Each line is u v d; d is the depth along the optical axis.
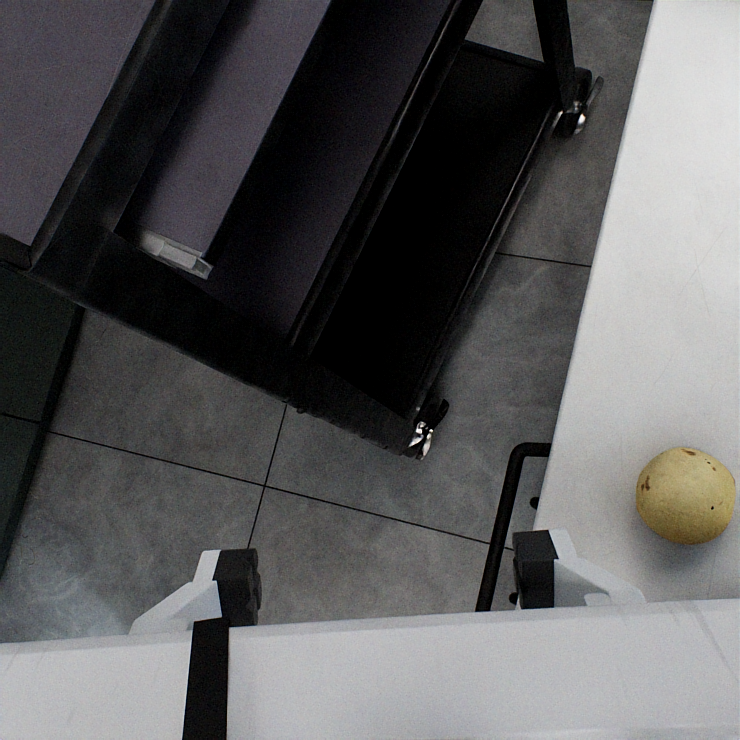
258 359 0.860
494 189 1.416
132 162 0.602
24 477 1.743
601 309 0.596
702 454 0.528
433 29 0.963
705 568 0.545
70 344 1.793
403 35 0.972
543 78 1.432
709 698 0.172
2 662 0.195
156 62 0.586
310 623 0.201
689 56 0.616
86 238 0.589
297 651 0.191
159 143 0.672
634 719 0.168
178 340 0.726
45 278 0.573
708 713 0.168
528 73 1.441
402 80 0.961
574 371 0.592
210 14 0.614
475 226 1.411
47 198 0.577
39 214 0.576
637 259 0.596
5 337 1.541
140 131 0.597
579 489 0.575
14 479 1.630
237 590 0.235
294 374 0.944
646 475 0.531
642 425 0.573
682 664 0.180
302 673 0.185
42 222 0.570
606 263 0.601
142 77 0.580
